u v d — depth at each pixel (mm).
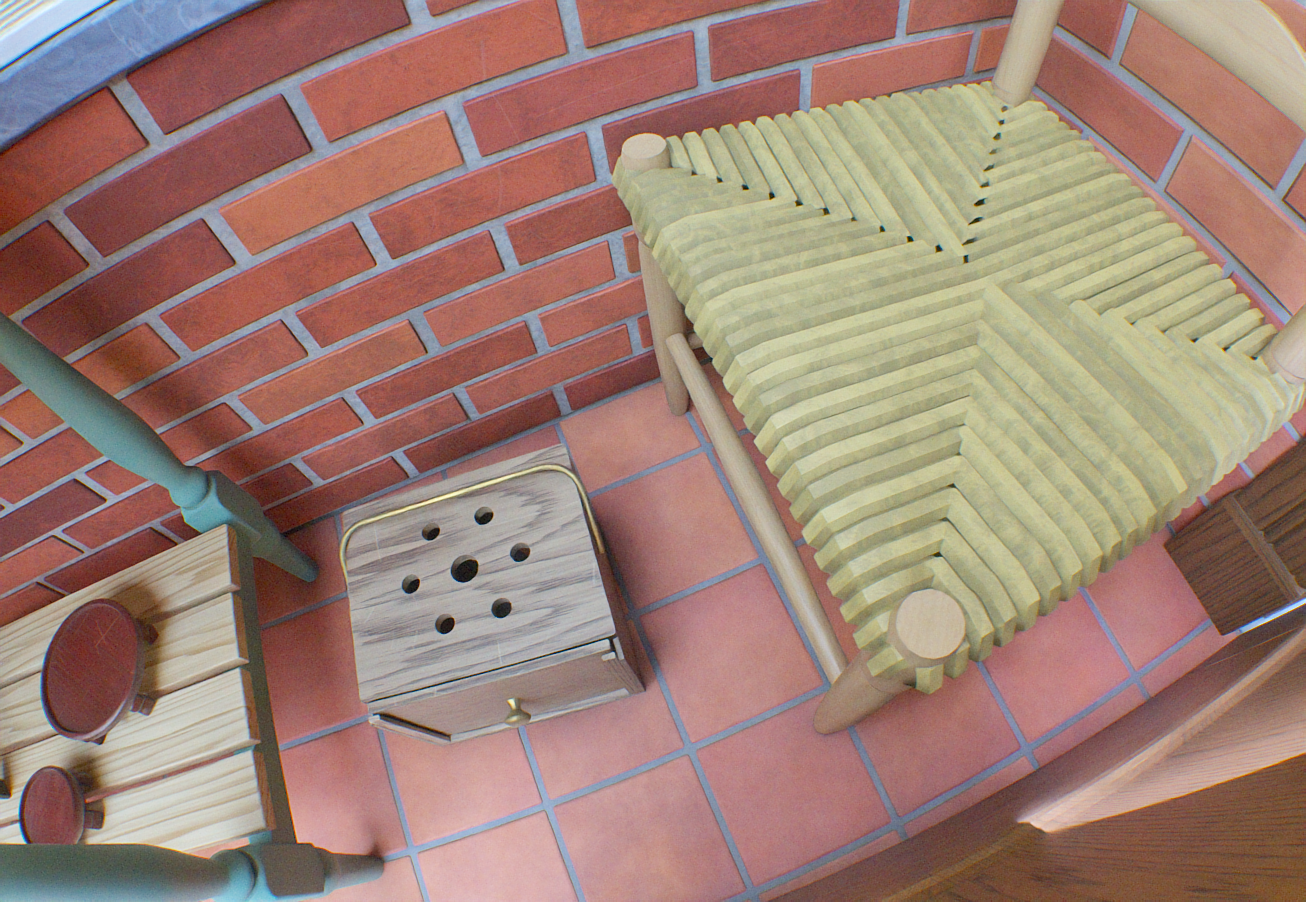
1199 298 375
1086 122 556
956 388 371
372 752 651
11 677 522
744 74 525
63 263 409
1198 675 511
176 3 307
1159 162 494
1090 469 329
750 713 630
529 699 585
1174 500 319
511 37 429
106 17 293
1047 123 476
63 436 529
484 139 488
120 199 396
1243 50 290
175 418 577
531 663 510
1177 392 343
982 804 524
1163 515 318
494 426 787
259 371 579
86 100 332
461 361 679
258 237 474
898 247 432
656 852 575
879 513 335
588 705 642
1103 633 610
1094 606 626
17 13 274
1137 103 488
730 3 460
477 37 419
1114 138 532
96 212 394
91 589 560
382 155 465
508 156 514
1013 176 460
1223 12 291
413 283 576
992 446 351
